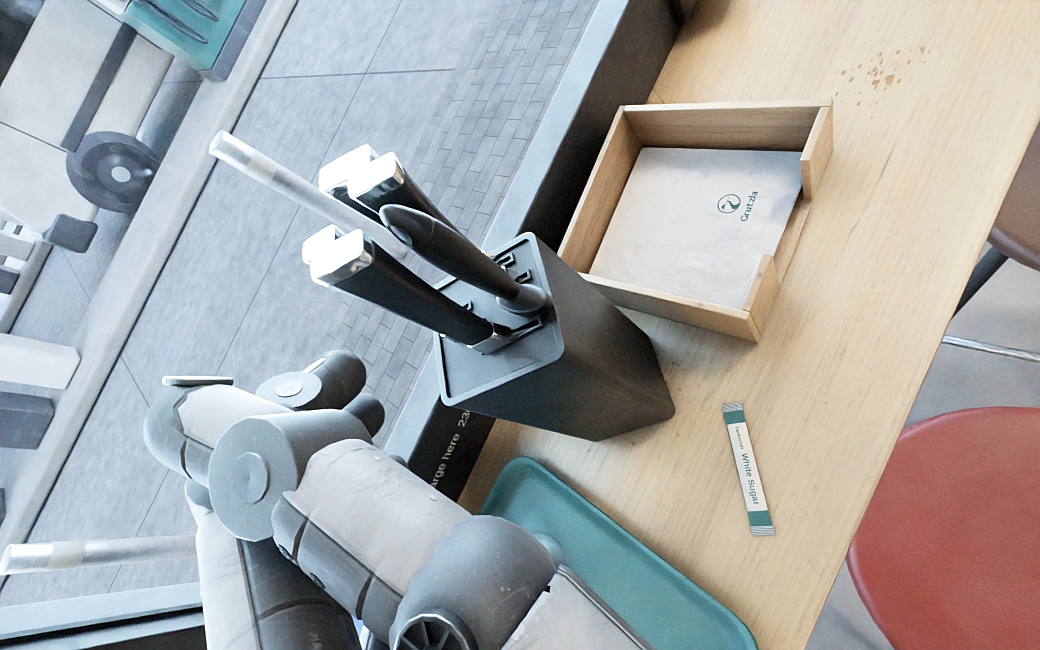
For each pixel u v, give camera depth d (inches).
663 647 14.82
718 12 20.87
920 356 13.51
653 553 15.20
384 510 4.05
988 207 13.64
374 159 8.20
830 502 13.68
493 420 20.92
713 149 18.38
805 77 17.80
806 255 15.97
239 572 4.73
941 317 13.51
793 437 14.65
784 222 16.10
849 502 13.44
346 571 3.88
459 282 12.44
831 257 15.53
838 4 17.91
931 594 20.16
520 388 11.04
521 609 3.53
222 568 4.81
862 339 14.40
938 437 21.60
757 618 13.84
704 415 16.29
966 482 20.55
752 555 14.35
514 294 9.86
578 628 3.49
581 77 18.65
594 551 16.87
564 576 3.88
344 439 4.92
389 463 4.64
